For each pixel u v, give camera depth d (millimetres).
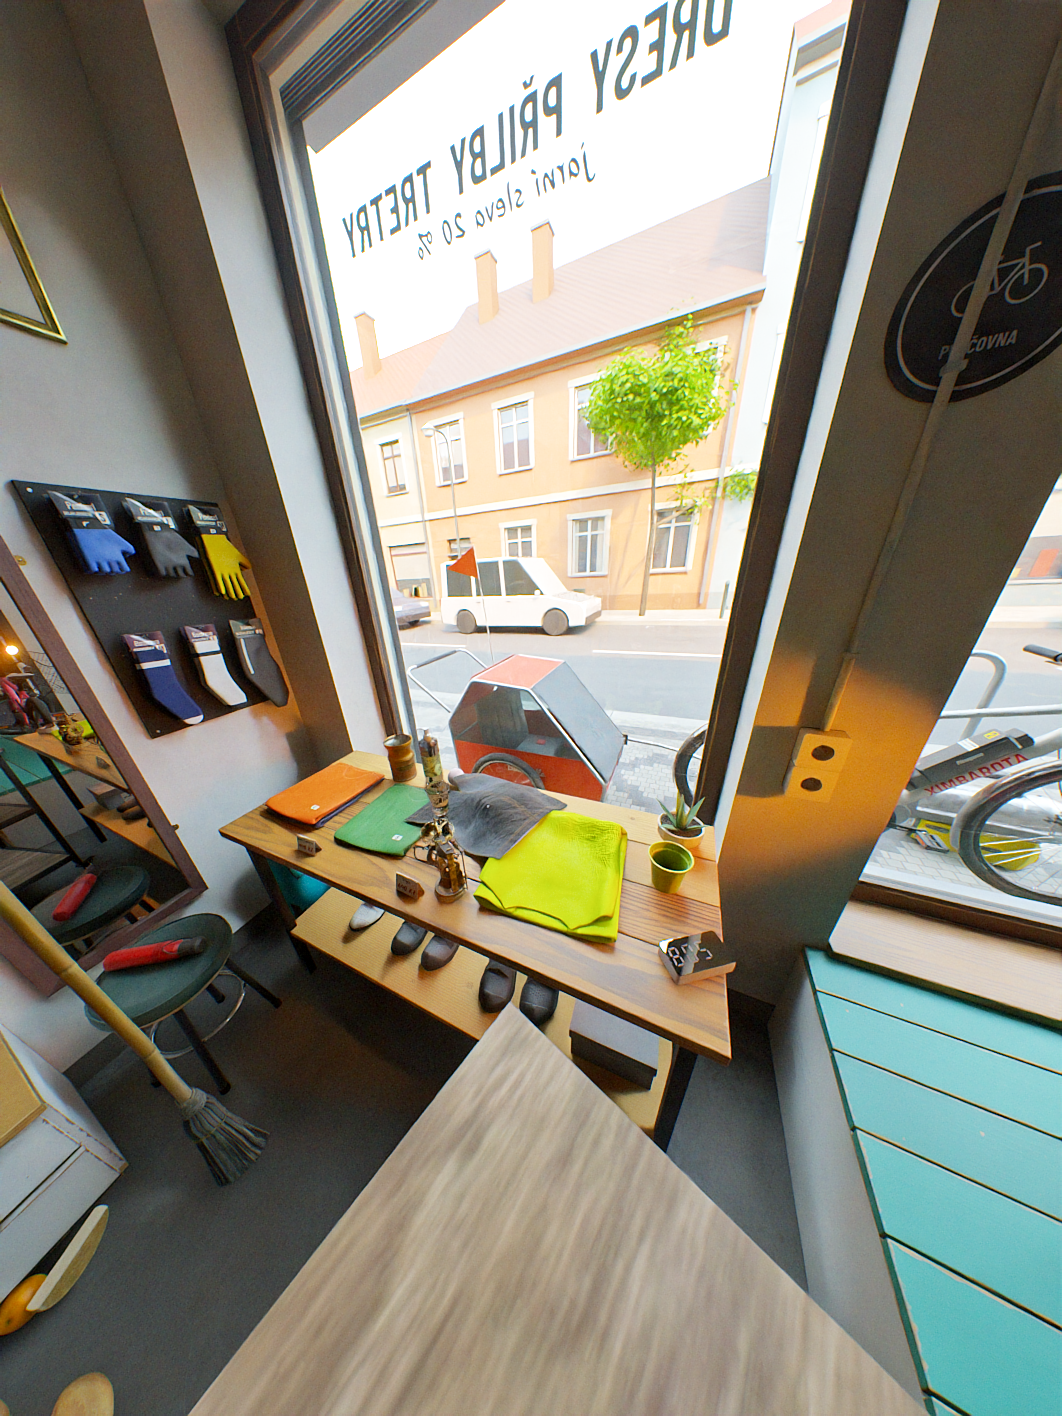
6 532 875
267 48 882
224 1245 843
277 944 1541
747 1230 821
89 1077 1145
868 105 574
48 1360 728
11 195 822
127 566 1009
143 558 1072
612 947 685
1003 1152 641
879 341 544
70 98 876
